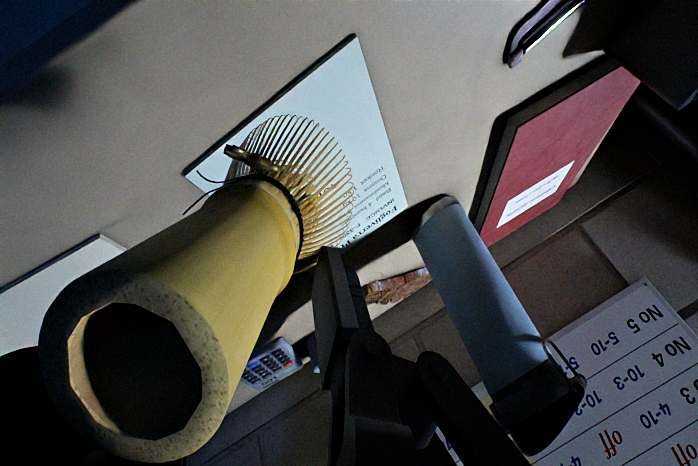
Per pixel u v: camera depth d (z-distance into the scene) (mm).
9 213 181
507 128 351
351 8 186
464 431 67
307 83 203
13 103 147
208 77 177
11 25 438
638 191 611
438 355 83
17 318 231
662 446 463
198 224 51
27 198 179
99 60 150
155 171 202
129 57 154
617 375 507
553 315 575
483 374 334
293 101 208
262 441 643
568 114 361
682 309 529
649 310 527
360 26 197
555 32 285
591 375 516
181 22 154
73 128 165
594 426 492
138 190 206
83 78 152
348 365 72
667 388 485
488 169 417
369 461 51
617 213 607
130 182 200
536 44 267
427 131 301
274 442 633
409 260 518
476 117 322
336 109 228
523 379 301
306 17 178
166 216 232
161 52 158
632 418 483
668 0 275
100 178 189
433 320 636
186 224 51
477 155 377
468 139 344
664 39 285
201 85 178
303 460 605
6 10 440
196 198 233
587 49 327
